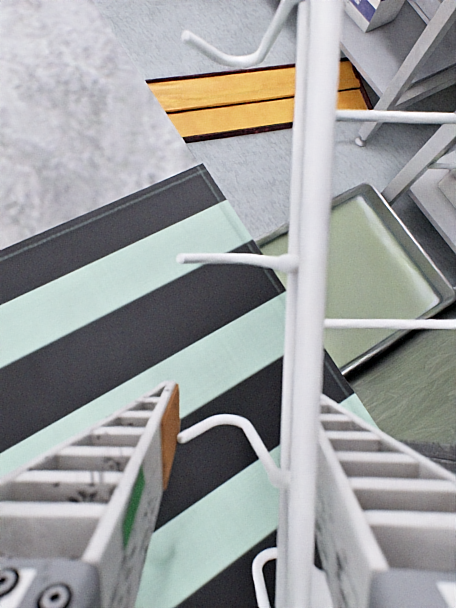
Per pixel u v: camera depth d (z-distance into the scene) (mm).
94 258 215
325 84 65
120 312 208
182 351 206
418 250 1232
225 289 219
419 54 1080
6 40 251
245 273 223
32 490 76
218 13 1528
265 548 183
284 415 101
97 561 57
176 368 203
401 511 75
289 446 102
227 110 1383
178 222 228
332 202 1239
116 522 65
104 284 211
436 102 1531
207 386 202
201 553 179
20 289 205
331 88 65
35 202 221
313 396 73
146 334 206
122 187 231
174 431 119
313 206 68
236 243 228
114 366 199
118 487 73
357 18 1320
